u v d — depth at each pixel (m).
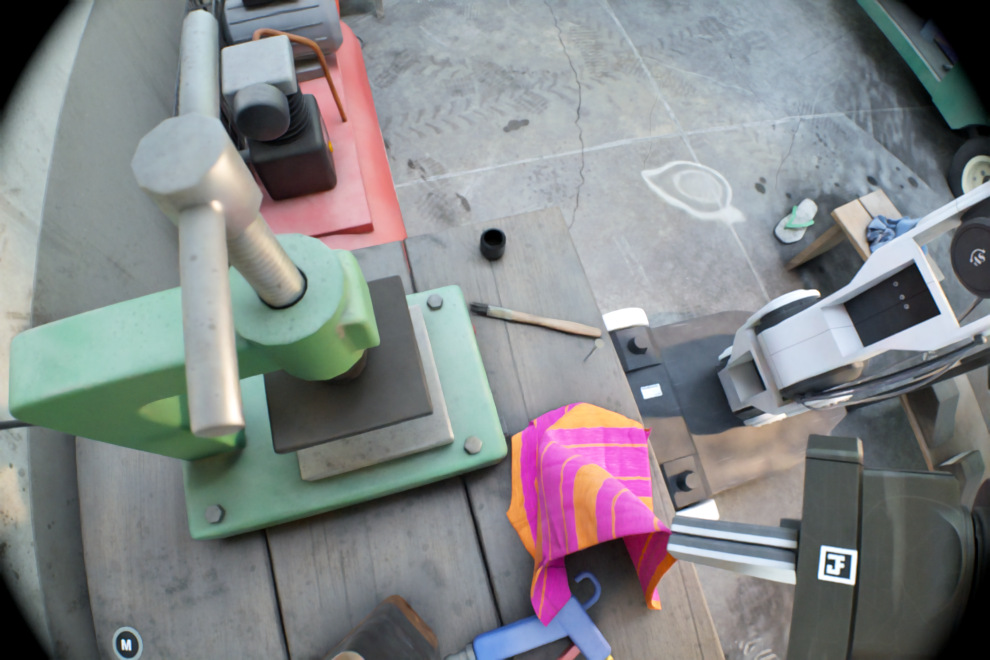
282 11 0.907
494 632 0.410
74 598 0.400
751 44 1.969
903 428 1.407
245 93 0.659
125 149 0.711
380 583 0.432
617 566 0.449
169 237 0.822
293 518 0.410
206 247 0.134
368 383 0.325
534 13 1.928
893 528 0.172
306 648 0.408
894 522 0.173
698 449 1.178
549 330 0.527
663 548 0.276
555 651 0.421
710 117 1.787
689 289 1.522
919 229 0.557
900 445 1.388
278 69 0.708
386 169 1.134
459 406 0.431
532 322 0.521
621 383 0.511
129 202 0.700
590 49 1.870
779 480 1.332
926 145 1.863
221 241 0.139
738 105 1.823
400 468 0.410
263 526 0.411
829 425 1.219
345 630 0.416
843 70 1.974
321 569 0.432
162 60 0.910
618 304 1.488
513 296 0.538
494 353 0.514
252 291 0.222
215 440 0.358
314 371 0.258
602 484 0.330
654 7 2.002
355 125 1.086
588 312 0.537
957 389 1.140
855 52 2.038
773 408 0.857
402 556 0.441
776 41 1.995
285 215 0.929
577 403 0.488
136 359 0.217
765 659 1.165
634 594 0.441
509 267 0.550
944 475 0.171
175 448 0.347
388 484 0.406
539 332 0.525
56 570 0.389
